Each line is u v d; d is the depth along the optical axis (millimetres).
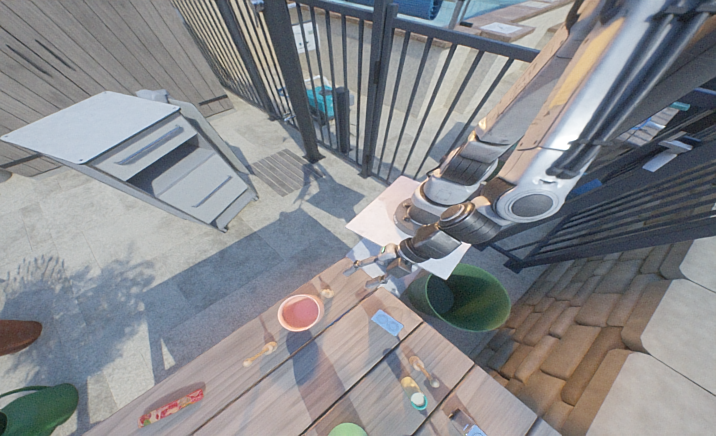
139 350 1088
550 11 2073
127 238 1450
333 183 1704
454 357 384
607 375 569
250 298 1222
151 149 826
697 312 624
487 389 358
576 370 641
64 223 1524
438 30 670
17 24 1174
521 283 1250
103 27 1349
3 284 1285
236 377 372
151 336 1122
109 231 1483
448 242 234
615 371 564
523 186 170
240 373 375
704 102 448
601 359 627
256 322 420
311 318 417
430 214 515
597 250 844
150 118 792
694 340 586
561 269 1180
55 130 757
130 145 762
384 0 703
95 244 1428
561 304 930
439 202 453
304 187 1685
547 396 629
